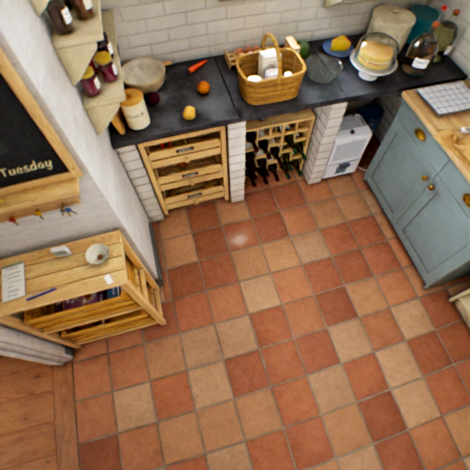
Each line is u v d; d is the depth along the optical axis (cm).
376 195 247.0
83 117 121.6
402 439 177.0
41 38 92.7
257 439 177.5
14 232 128.3
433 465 170.5
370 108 257.0
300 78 168.8
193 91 182.7
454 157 161.6
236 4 175.5
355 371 195.0
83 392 188.2
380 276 224.8
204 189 235.3
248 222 245.3
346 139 224.1
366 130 227.7
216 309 213.5
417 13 196.8
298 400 187.2
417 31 200.3
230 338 204.4
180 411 184.2
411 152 196.5
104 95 126.6
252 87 165.7
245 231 241.6
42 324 150.9
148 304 168.1
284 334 205.9
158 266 216.5
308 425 180.8
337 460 172.6
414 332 206.1
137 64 180.7
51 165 103.2
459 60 196.3
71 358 194.9
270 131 216.2
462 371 194.2
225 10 176.8
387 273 225.8
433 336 204.8
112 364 196.1
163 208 238.8
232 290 219.7
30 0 89.2
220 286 221.4
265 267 227.8
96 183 118.5
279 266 228.3
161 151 189.1
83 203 125.9
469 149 156.4
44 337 164.9
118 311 164.5
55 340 174.1
